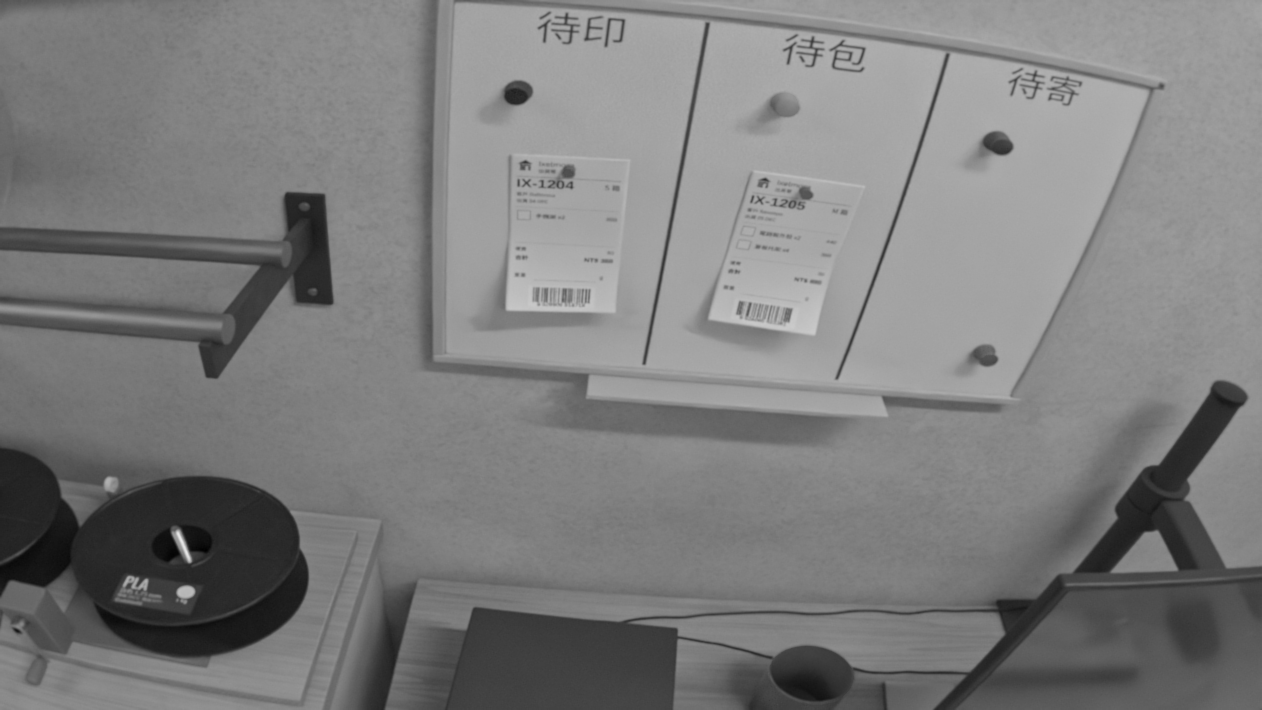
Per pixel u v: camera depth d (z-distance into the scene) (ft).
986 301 2.288
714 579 3.203
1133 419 2.608
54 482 2.510
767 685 2.597
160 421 2.753
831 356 2.433
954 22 1.813
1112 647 1.734
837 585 3.218
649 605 3.185
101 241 1.951
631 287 2.301
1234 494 2.862
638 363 2.472
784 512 2.932
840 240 2.179
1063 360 2.455
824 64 1.874
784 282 2.262
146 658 2.258
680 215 2.153
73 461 2.922
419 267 2.318
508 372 2.552
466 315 2.380
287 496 2.974
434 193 2.117
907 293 2.282
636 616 3.134
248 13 1.847
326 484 2.919
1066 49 1.830
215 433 2.777
